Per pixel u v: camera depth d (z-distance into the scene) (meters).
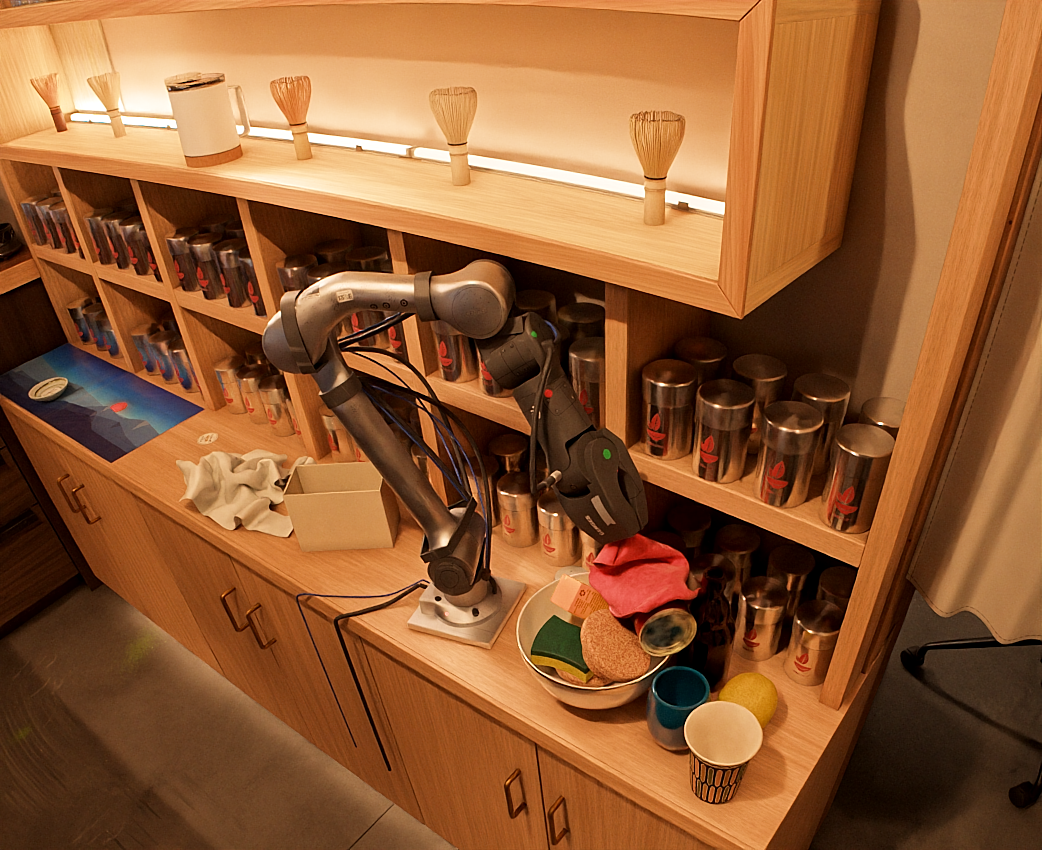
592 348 0.937
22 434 1.775
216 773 1.788
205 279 1.291
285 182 0.958
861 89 0.717
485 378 1.041
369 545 1.249
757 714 0.956
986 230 0.580
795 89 0.604
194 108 0.983
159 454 1.456
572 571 1.100
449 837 1.592
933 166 0.744
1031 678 2.019
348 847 1.665
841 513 0.843
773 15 0.525
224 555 1.363
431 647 1.106
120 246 1.421
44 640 2.080
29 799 1.715
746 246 0.657
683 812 0.925
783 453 0.837
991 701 1.964
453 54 0.906
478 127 0.957
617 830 1.096
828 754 1.082
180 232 1.296
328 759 1.824
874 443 0.799
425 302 0.794
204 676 1.997
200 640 1.843
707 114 0.788
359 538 1.237
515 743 1.113
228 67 1.130
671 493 1.144
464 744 1.228
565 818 1.176
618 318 0.846
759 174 0.616
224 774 1.787
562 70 0.844
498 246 0.812
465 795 1.373
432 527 1.022
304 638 1.370
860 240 0.838
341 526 1.217
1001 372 0.755
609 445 0.882
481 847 1.508
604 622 0.957
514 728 1.046
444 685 1.094
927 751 1.856
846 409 0.889
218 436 1.497
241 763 1.810
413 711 1.270
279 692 1.686
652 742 0.996
